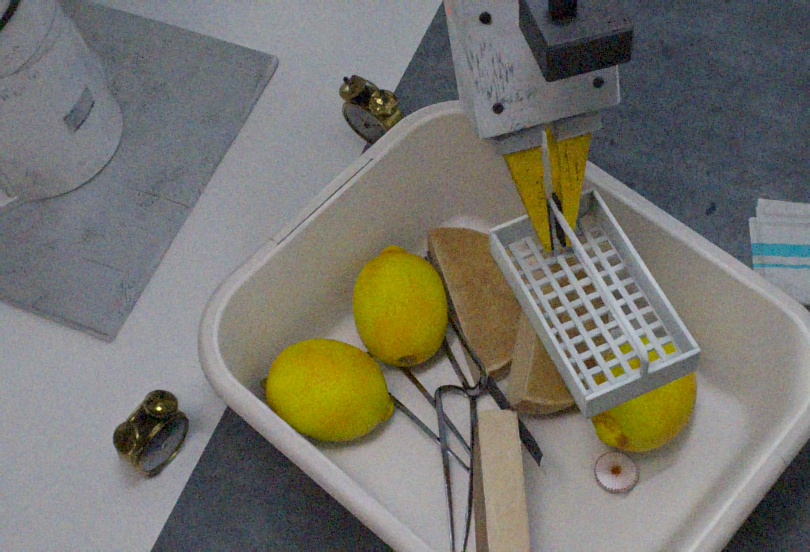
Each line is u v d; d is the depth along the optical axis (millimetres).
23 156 1015
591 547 887
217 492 922
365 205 934
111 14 1166
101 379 978
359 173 912
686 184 1054
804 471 916
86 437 953
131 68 1130
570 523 897
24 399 971
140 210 1047
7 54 929
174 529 908
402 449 932
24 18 917
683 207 1042
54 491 930
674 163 1066
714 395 945
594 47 550
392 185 948
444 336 947
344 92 1042
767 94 1103
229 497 920
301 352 897
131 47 1144
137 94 1114
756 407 916
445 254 984
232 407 822
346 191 908
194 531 907
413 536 765
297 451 798
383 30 1161
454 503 908
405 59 1142
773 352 873
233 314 872
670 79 1115
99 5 1173
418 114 938
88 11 1169
